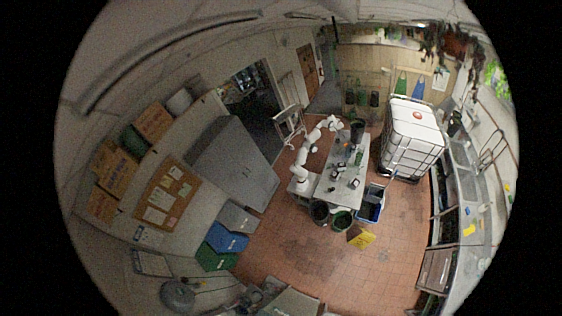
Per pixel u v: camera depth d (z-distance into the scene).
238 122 1.591
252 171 1.995
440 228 0.879
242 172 1.812
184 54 0.763
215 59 1.399
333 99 4.325
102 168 0.366
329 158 1.829
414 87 1.773
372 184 1.636
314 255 1.673
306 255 1.709
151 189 0.981
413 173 1.573
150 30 0.164
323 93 4.806
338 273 1.351
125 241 0.532
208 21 0.382
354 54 2.065
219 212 1.981
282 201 2.511
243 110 4.881
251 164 1.950
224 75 1.614
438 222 0.974
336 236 1.776
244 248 2.018
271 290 1.244
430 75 1.314
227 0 0.294
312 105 4.425
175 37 0.297
